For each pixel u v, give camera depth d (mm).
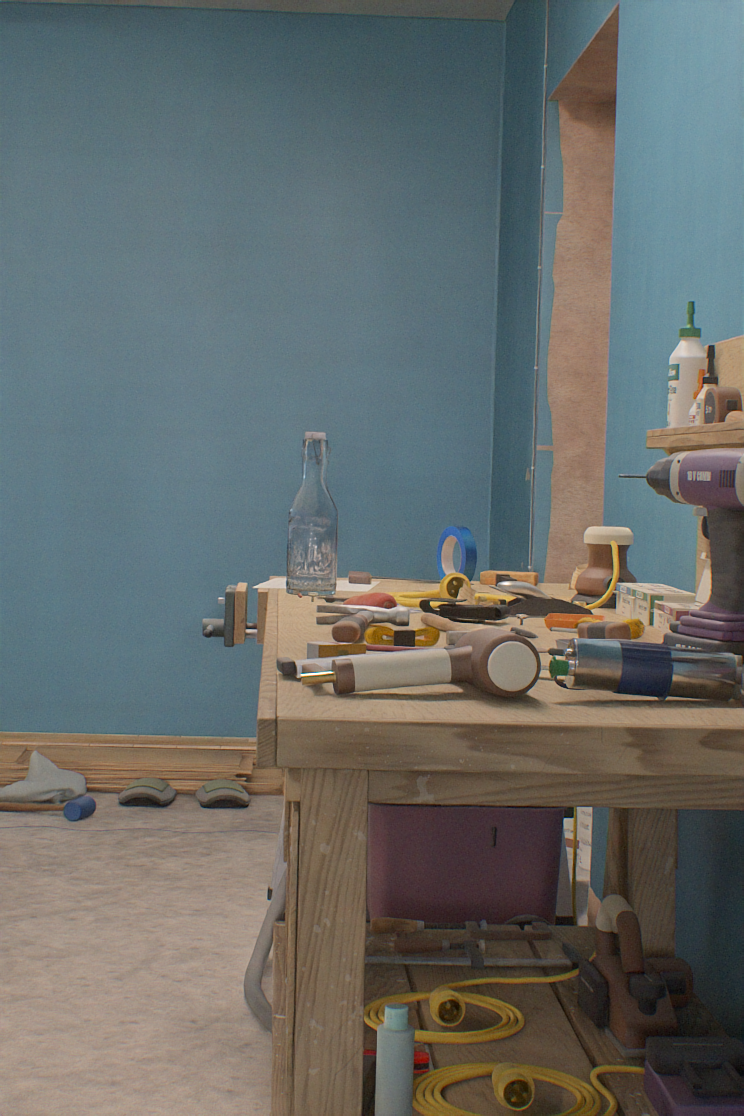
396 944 3073
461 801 1912
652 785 1921
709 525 1922
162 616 6476
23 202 6382
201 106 6394
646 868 2927
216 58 6388
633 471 3906
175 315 6426
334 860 1856
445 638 2406
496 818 3828
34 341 6407
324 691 1794
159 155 6395
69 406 6424
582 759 1604
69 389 6421
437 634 2291
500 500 6239
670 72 3624
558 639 2249
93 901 4439
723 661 1780
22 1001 3595
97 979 3766
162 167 6398
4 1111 2980
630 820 2959
